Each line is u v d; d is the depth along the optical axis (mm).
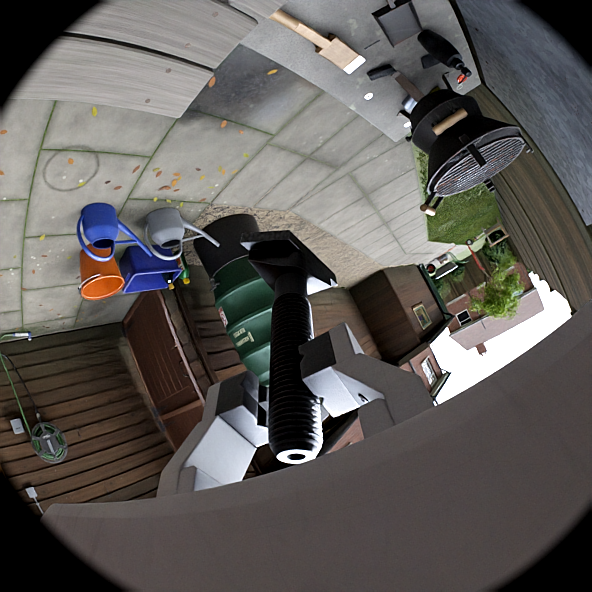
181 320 2179
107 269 1559
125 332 2845
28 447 1550
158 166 1361
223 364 2298
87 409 2194
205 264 2193
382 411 57
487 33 493
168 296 2256
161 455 2499
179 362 2242
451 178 800
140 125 1064
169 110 353
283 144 1686
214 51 295
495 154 716
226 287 2050
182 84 322
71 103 745
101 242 1405
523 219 2920
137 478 2192
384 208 3467
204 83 339
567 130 499
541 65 387
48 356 2110
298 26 475
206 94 1099
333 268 5052
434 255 9490
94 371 2419
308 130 1655
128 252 1826
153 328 2483
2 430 1417
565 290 2209
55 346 2212
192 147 1367
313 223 2993
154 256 1950
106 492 1894
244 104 1260
